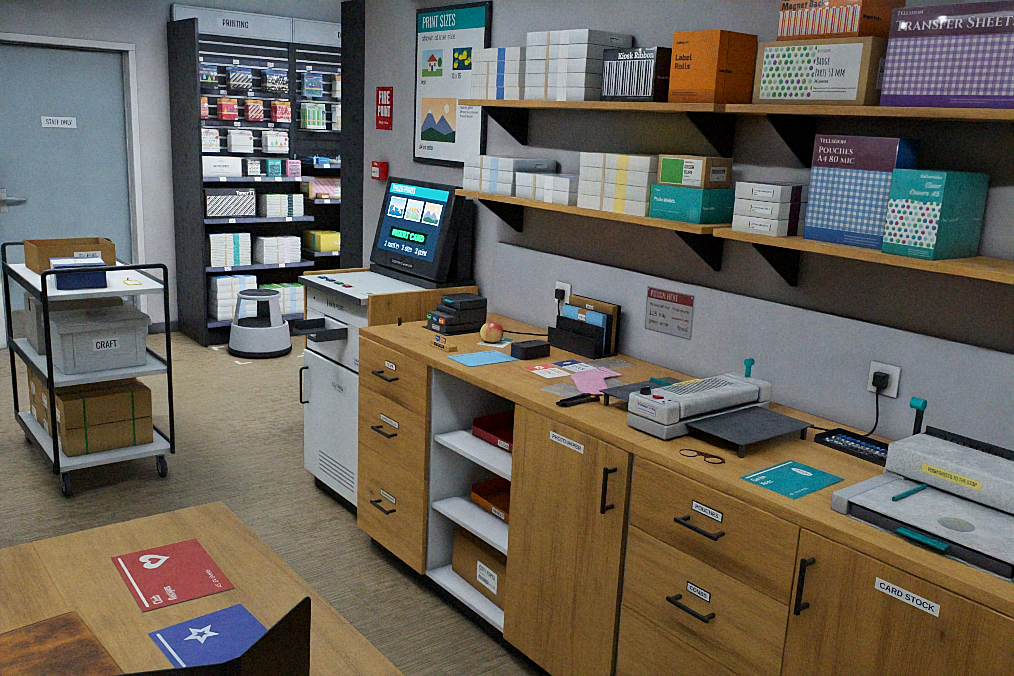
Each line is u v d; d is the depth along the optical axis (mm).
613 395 2547
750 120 2691
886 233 2150
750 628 2058
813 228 2358
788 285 2647
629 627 2380
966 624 1656
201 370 5916
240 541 1674
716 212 2663
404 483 3243
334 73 7206
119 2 6192
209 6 6562
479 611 2978
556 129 3376
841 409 2534
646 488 2275
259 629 1388
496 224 3730
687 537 2182
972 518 1836
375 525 3454
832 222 2313
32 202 6227
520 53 3134
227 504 3932
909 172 2088
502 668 2850
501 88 3239
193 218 6391
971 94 1961
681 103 2573
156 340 6614
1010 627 1594
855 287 2478
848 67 2173
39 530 3610
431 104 3973
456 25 3765
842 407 2531
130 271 4316
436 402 3084
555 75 3005
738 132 2729
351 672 1297
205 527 1723
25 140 6121
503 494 3252
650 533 2281
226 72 6642
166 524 1727
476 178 3412
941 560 1737
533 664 2855
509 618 2812
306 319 4001
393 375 3223
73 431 3962
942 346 2287
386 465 3335
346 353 3733
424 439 3101
